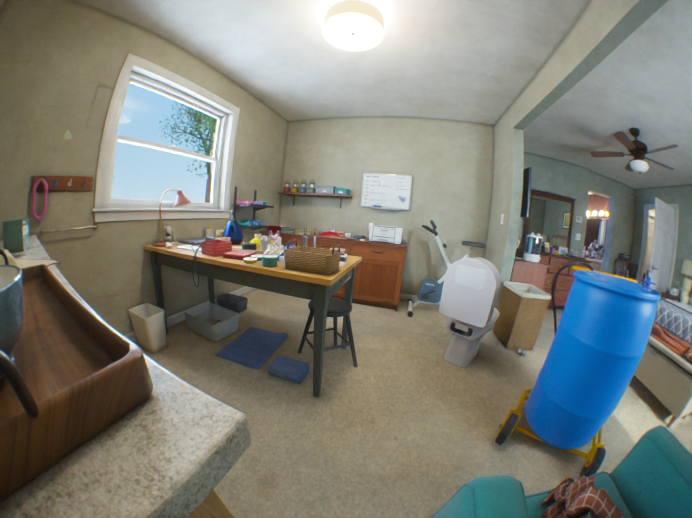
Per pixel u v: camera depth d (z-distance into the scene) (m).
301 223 3.210
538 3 0.462
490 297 1.243
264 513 0.472
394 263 2.482
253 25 1.096
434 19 0.959
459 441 0.848
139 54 0.867
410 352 1.717
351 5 0.854
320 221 3.129
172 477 0.056
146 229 1.389
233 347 1.543
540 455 0.618
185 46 1.164
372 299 2.606
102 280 1.065
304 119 2.965
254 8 0.919
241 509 0.464
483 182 2.486
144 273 1.406
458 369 1.473
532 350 1.647
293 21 1.098
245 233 2.599
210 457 0.078
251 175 2.532
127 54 0.775
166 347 1.365
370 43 1.145
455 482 0.618
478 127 2.389
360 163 2.870
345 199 2.993
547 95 1.091
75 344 0.102
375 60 1.548
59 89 0.419
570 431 0.529
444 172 2.604
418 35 1.158
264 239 1.559
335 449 0.832
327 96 2.271
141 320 1.191
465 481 0.611
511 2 0.571
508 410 1.003
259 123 2.462
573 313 0.703
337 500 0.573
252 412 0.991
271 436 0.862
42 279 0.169
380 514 0.508
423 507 0.521
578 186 2.634
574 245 2.795
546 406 0.694
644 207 1.939
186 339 1.530
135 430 0.072
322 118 2.911
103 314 1.064
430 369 1.487
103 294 1.072
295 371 1.291
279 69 1.727
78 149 0.744
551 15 0.494
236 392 1.113
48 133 0.483
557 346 0.762
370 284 2.595
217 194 2.158
